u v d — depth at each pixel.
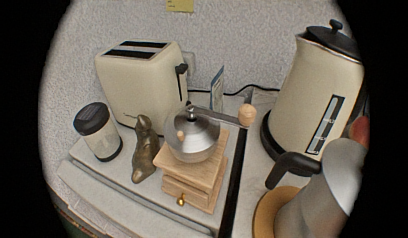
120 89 0.354
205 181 0.233
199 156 0.225
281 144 0.300
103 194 0.319
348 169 0.113
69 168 0.361
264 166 0.312
